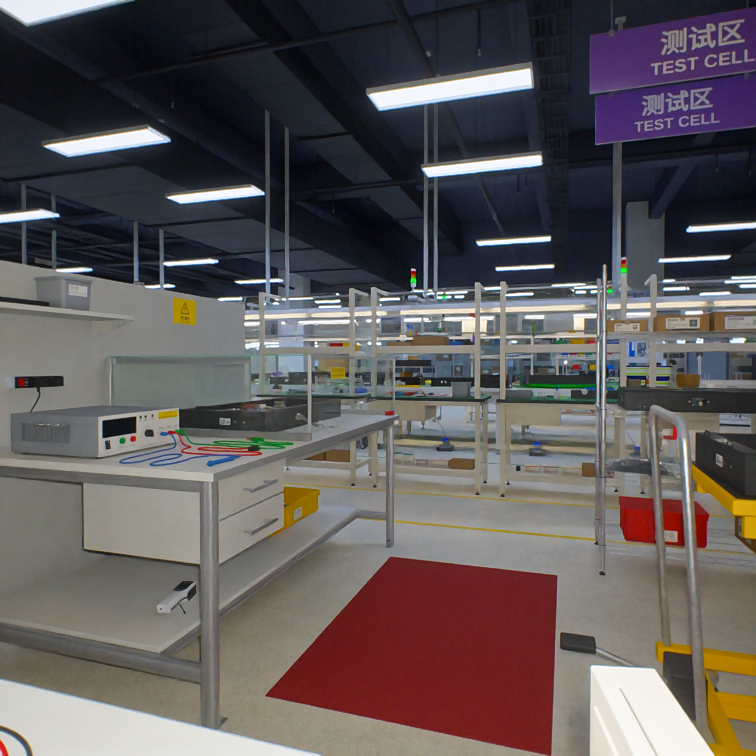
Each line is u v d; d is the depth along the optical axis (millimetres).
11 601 2092
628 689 338
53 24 6627
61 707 514
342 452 5111
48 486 2368
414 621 2375
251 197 8597
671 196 12878
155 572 2382
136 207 7993
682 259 11110
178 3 5101
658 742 291
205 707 1656
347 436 2588
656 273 14914
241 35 5599
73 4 2985
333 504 4352
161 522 1747
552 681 1928
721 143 9728
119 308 2680
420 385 7253
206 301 3330
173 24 5417
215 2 5086
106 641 1819
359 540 3470
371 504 4352
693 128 3321
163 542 1746
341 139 8206
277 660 2071
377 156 9204
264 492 1945
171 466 1711
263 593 2673
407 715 1742
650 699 328
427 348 4780
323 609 2500
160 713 1758
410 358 10736
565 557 3167
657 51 3015
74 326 2435
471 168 5909
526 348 4524
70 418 1854
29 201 14697
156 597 2128
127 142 5212
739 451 1370
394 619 2394
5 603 2075
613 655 1646
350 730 1677
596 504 3388
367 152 8744
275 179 11714
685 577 2872
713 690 1600
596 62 3111
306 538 2843
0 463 1861
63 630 1875
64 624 1909
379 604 2542
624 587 2745
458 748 1599
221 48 5812
